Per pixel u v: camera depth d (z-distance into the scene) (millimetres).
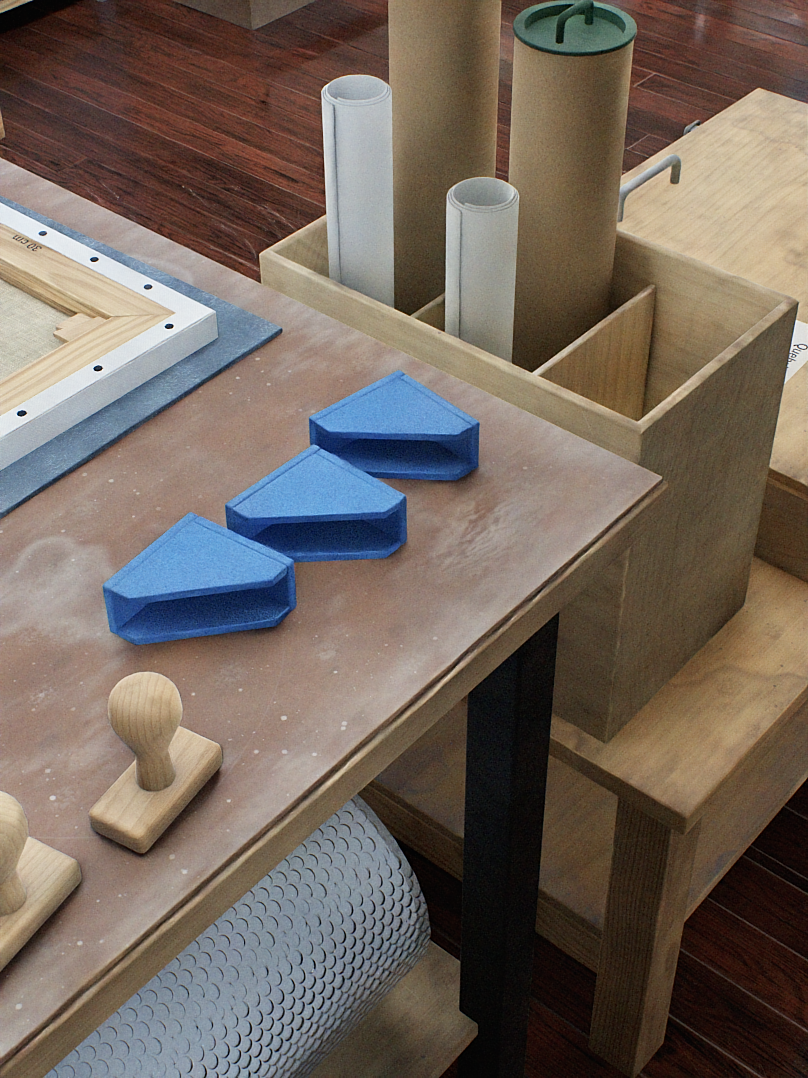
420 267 1261
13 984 670
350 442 933
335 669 803
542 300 1193
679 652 1278
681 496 1142
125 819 712
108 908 697
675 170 1675
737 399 1146
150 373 979
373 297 1210
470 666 817
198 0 3201
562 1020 1517
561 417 1084
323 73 3007
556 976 1551
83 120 2871
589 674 1207
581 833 1472
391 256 1203
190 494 905
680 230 1617
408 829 1526
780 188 1678
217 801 741
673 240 1603
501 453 932
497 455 930
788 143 1750
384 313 1150
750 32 3126
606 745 1238
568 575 863
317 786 752
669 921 1340
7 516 892
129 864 715
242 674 801
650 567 1154
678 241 1601
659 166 1645
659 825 1246
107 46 3096
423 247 1248
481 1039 1244
